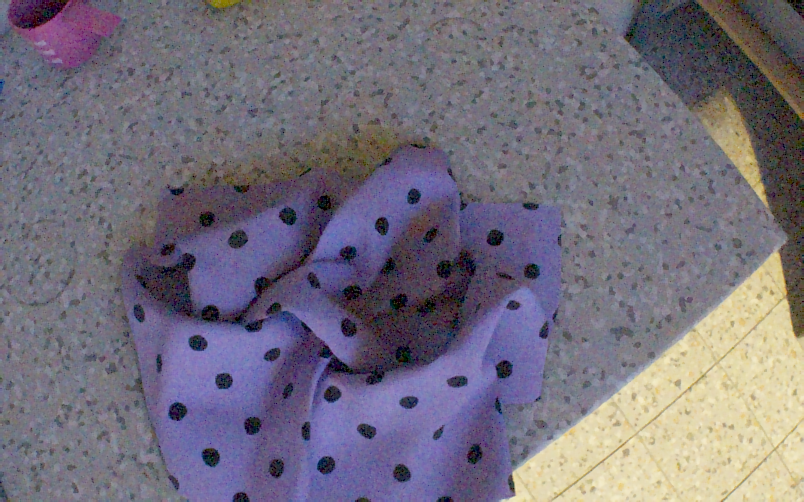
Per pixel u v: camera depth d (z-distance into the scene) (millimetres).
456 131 412
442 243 363
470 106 418
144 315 341
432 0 447
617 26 1352
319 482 346
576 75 424
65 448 354
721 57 1424
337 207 396
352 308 373
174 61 438
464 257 377
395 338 370
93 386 366
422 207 386
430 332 357
